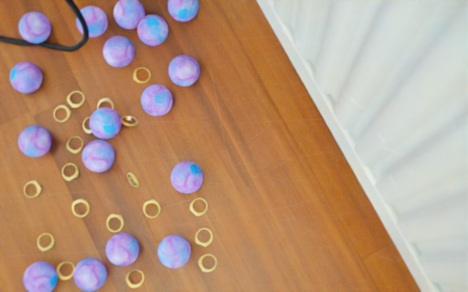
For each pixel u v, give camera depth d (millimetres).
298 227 740
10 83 782
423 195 415
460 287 440
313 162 752
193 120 766
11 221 752
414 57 313
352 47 401
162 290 733
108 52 750
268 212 744
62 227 749
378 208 534
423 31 287
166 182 754
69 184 758
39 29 757
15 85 752
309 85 551
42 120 772
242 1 790
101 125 733
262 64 775
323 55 458
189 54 780
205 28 785
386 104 385
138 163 759
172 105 770
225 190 750
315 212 742
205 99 770
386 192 484
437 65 278
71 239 746
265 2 552
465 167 311
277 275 731
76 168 756
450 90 284
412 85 319
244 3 789
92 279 704
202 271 735
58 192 756
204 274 734
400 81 349
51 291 737
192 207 742
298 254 734
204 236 742
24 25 755
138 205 751
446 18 260
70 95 772
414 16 279
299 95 767
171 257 704
